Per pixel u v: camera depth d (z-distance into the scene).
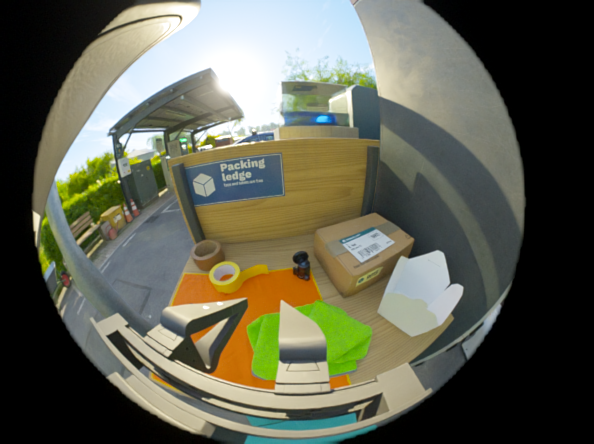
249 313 0.266
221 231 0.482
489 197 0.075
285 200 0.461
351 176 0.452
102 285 0.209
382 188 0.478
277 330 0.213
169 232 2.208
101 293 0.186
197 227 0.436
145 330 0.311
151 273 1.315
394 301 0.171
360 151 0.420
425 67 0.135
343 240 0.337
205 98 3.592
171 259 1.593
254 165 0.409
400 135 0.337
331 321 0.205
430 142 0.232
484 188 0.089
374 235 0.333
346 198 0.481
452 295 0.103
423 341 0.103
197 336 0.199
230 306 0.088
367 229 0.361
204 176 0.404
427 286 0.184
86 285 0.131
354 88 0.672
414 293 0.210
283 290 0.321
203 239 0.465
